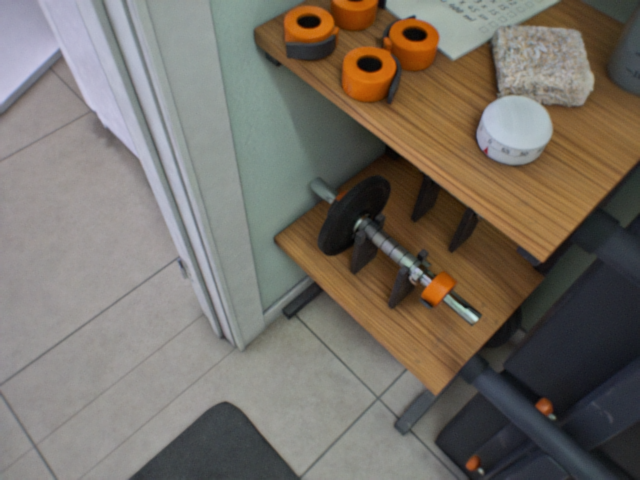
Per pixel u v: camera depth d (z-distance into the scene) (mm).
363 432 1138
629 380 640
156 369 1195
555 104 548
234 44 595
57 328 1239
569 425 741
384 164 1082
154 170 706
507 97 497
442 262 965
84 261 1334
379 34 597
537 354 801
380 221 853
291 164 860
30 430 1118
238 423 1133
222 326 1169
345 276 944
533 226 467
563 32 565
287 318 1270
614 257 521
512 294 935
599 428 706
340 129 902
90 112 1600
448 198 1042
